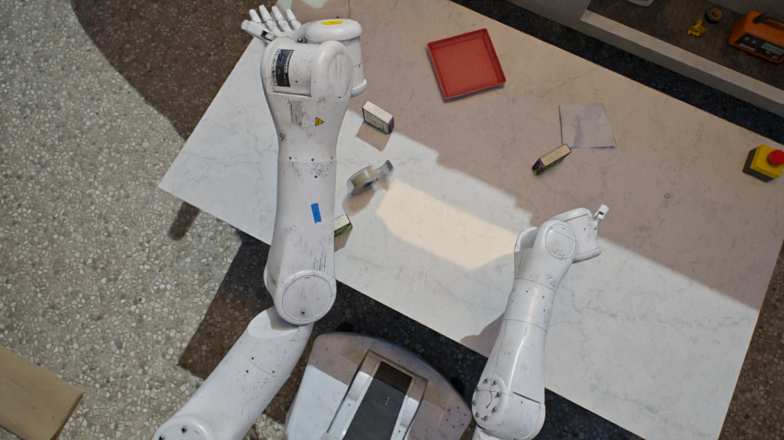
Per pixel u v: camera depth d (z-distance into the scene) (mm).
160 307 1954
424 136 1349
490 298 1245
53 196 2064
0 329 1936
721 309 1236
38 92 2177
